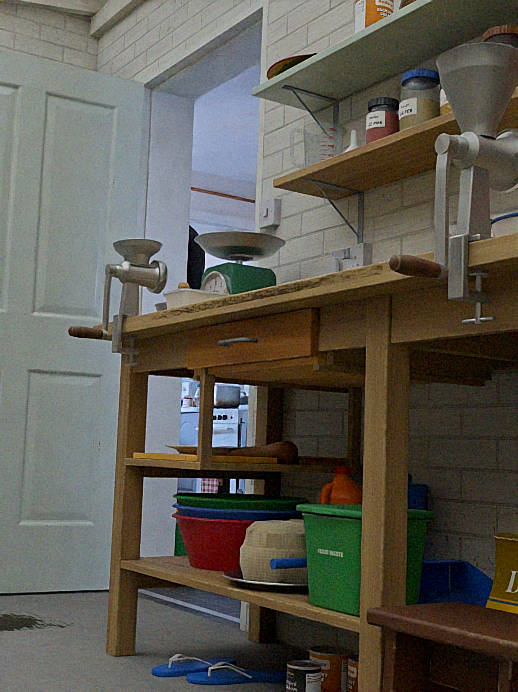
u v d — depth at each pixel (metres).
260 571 2.106
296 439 2.828
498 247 1.430
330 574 1.846
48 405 3.617
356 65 2.551
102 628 2.919
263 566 2.105
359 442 2.518
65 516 3.617
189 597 3.602
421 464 2.381
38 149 3.675
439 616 1.576
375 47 2.435
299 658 2.591
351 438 2.507
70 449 3.644
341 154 2.407
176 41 3.727
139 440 2.608
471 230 1.486
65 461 3.631
